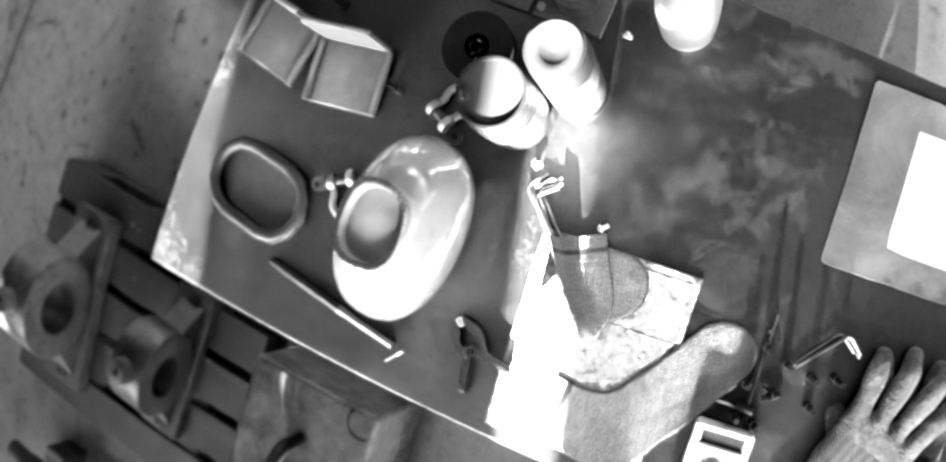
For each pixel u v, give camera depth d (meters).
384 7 0.951
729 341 0.915
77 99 1.768
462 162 0.789
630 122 0.937
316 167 0.937
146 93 1.765
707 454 0.883
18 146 1.762
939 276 0.918
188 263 0.930
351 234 0.704
